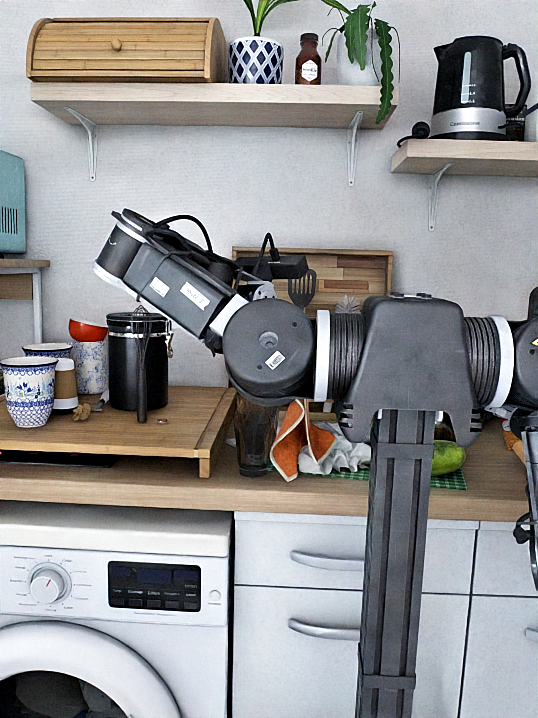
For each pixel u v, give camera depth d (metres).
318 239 1.505
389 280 1.465
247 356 0.623
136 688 0.954
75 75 1.220
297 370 0.616
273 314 0.637
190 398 1.349
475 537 0.969
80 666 0.948
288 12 1.426
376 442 0.651
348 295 1.504
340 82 1.289
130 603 0.955
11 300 1.563
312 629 0.969
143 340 1.122
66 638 0.955
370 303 0.641
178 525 0.969
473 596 0.974
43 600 0.942
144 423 1.127
